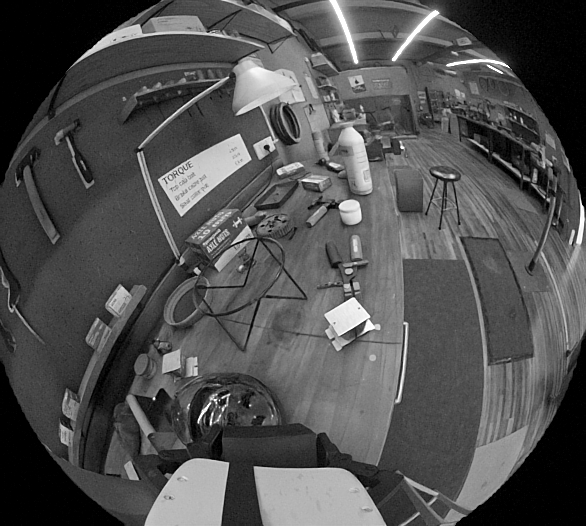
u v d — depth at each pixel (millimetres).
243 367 368
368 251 471
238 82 284
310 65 2067
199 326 490
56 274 254
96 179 337
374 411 236
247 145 957
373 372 282
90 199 335
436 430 616
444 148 3047
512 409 367
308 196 800
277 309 446
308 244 570
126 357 443
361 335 336
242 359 382
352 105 4479
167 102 476
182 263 607
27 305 145
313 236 589
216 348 422
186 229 682
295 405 286
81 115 186
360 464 87
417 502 160
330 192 764
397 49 3385
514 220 1180
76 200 291
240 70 264
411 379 898
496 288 948
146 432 222
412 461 549
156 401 351
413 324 1123
